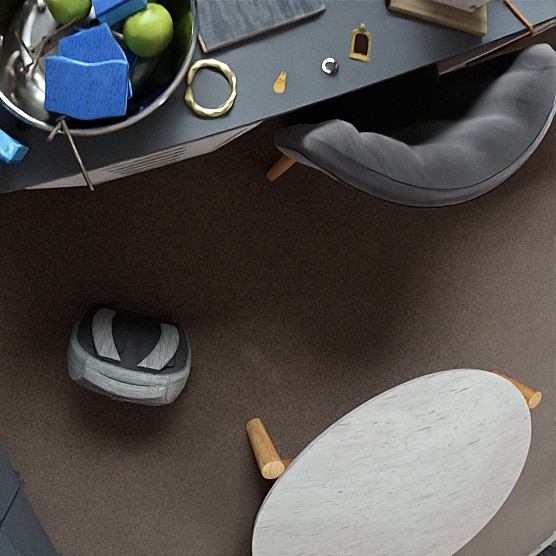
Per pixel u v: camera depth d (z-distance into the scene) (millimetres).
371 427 877
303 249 1250
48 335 1193
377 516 792
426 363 1144
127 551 985
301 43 632
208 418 1127
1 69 574
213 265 1244
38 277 1236
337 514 806
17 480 1003
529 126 598
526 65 658
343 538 777
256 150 1321
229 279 1233
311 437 1099
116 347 899
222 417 1127
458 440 843
